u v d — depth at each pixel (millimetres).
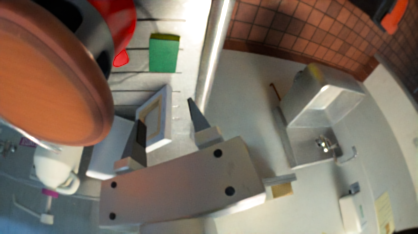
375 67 1229
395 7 348
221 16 220
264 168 608
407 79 1564
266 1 899
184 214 82
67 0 91
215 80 868
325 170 637
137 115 434
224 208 79
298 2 880
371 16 523
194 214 81
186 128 574
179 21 251
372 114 1068
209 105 756
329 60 1359
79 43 80
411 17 596
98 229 366
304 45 1219
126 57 289
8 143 338
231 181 88
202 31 274
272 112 788
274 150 666
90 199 410
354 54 1256
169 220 75
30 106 101
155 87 387
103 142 347
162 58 288
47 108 108
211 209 80
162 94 375
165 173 104
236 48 1122
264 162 624
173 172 103
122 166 121
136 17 227
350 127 865
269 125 744
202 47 305
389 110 1078
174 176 101
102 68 198
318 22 1004
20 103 94
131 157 130
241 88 865
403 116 882
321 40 1157
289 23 1044
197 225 77
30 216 288
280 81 981
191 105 154
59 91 95
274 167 616
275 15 993
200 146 117
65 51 70
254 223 472
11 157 355
